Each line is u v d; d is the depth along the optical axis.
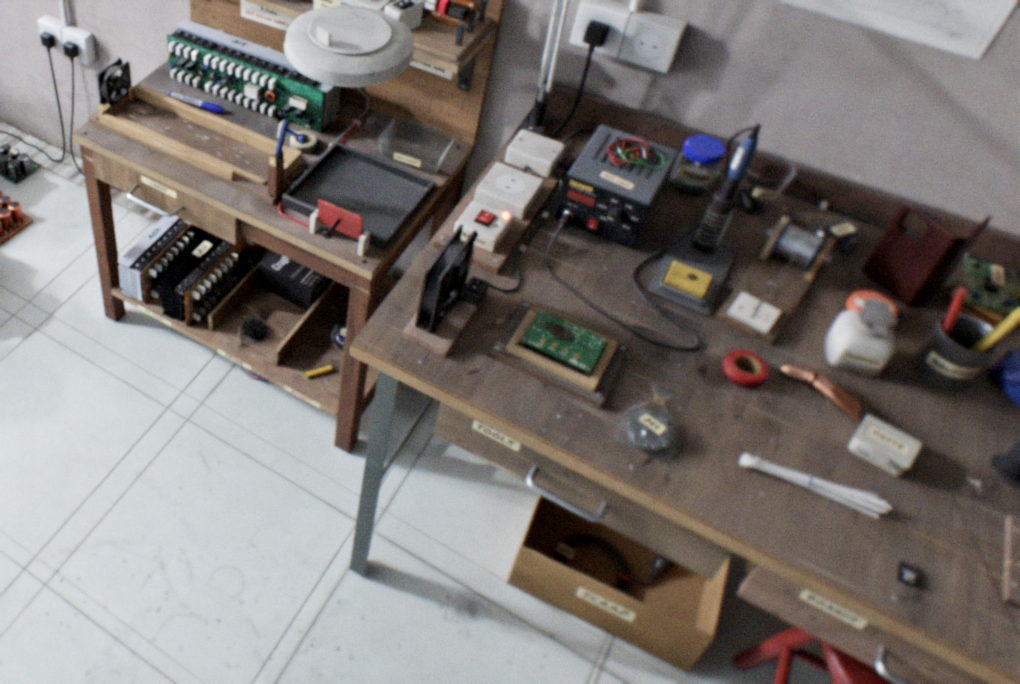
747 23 1.608
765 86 1.648
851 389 1.388
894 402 1.369
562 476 1.416
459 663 1.872
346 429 2.172
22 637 1.931
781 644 1.707
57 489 2.179
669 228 1.644
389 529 2.085
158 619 1.951
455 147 2.069
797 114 1.643
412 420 2.292
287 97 2.111
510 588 1.980
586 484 1.394
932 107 1.512
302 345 2.298
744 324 1.469
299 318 2.362
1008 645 1.116
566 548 2.019
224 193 1.977
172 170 2.036
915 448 1.280
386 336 1.483
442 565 2.021
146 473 2.204
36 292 2.634
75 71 2.812
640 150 1.639
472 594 1.973
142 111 2.173
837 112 1.602
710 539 1.247
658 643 1.837
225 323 2.356
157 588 2.000
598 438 1.337
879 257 1.520
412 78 2.059
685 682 1.835
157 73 2.307
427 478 2.175
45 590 2.003
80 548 2.070
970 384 1.389
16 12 2.822
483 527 2.083
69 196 2.927
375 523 2.096
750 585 1.311
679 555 1.361
